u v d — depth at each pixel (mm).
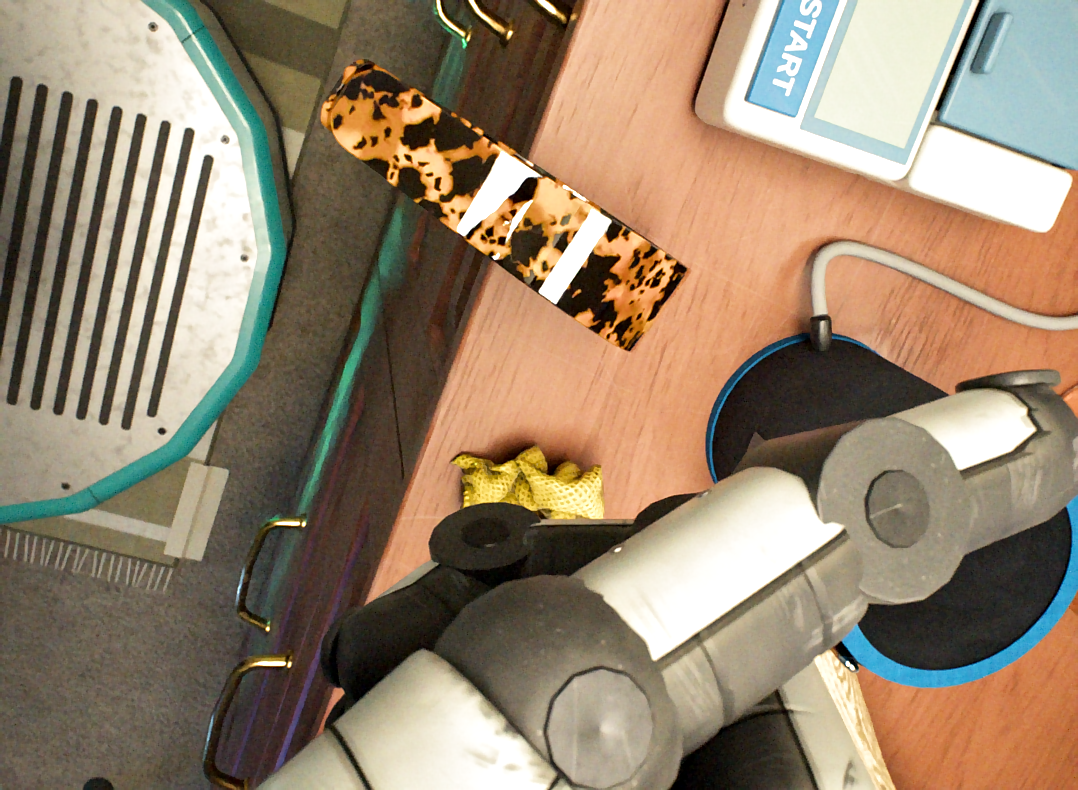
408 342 715
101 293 1001
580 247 349
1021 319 501
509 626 114
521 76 611
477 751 104
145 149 967
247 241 1010
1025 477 139
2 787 1453
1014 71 413
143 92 951
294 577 986
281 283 1200
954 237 488
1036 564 403
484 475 465
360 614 163
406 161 336
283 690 806
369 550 652
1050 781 613
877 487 129
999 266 497
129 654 1421
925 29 400
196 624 1424
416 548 493
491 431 480
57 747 1448
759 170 462
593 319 365
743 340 487
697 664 116
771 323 487
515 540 174
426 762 104
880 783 493
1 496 1049
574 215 343
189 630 1425
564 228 344
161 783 1495
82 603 1385
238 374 1053
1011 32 407
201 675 1450
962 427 140
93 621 1396
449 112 407
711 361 488
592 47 432
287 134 1232
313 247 1286
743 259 474
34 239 976
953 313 501
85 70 937
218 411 1065
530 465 458
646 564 122
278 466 1371
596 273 356
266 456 1363
